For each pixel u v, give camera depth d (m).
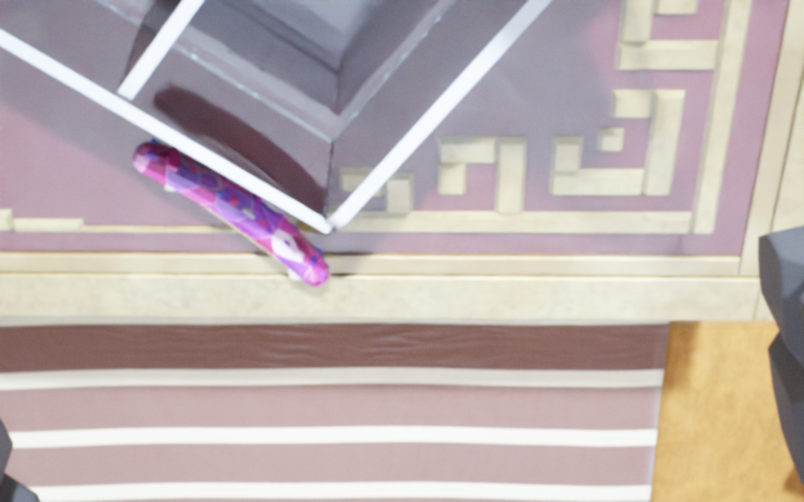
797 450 0.088
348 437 0.819
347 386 0.791
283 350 0.774
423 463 0.832
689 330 0.761
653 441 0.812
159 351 0.777
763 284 0.088
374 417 0.807
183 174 0.485
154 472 0.845
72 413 0.813
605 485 0.839
